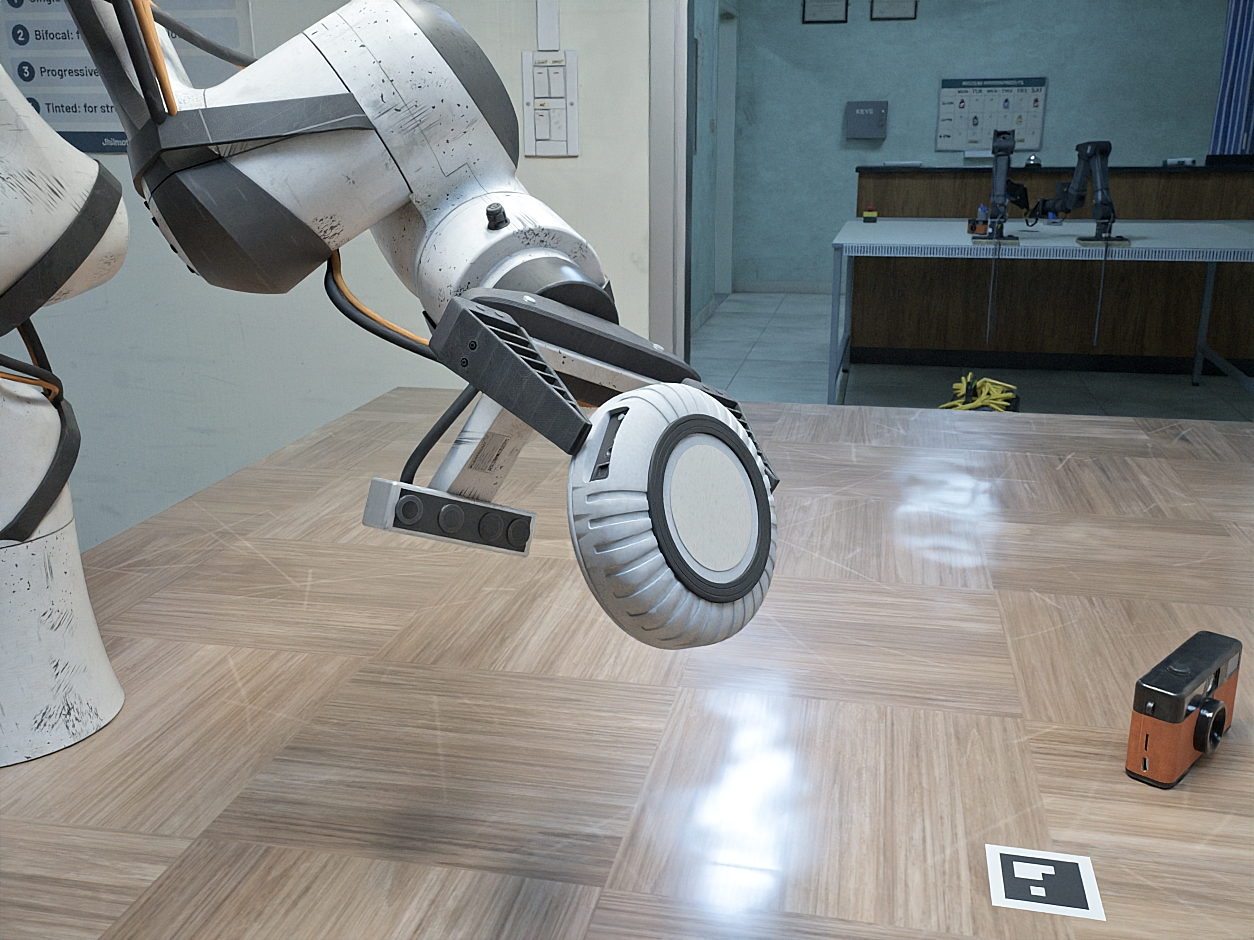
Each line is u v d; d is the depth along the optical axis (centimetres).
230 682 87.8
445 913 62.0
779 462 144.6
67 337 205.2
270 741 79.3
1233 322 620.3
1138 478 137.7
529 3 173.8
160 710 83.6
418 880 64.7
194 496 132.0
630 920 61.3
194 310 198.7
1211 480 136.8
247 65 61.1
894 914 61.8
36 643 77.2
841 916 61.6
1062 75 868.1
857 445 152.2
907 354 660.5
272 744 78.9
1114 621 98.1
